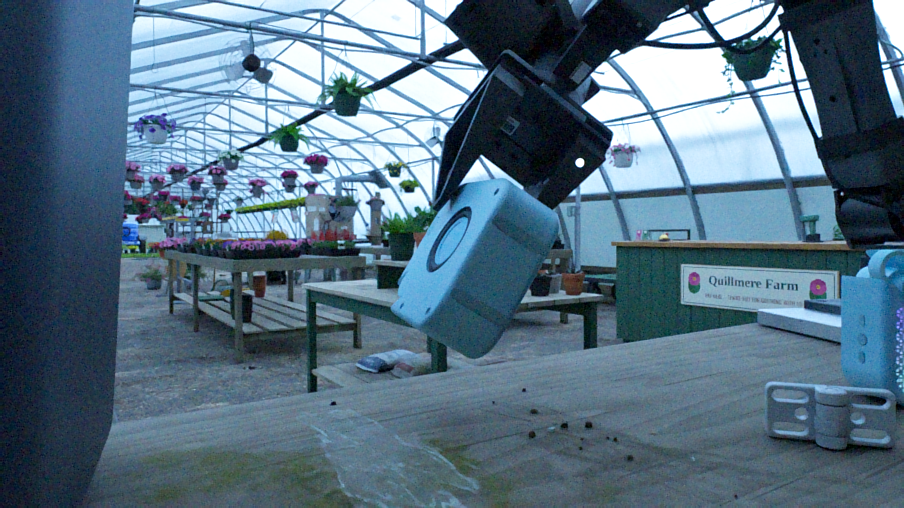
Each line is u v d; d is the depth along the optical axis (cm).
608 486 27.2
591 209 901.8
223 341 556.4
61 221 15.5
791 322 66.3
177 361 470.7
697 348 58.5
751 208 695.7
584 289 959.5
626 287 508.6
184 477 28.7
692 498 25.9
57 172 14.9
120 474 29.2
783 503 25.3
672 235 801.2
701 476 28.2
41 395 14.6
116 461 30.9
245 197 2211.0
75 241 17.2
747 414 37.5
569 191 40.6
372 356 355.3
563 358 54.6
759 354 55.4
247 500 26.2
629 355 55.6
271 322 506.8
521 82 41.5
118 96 24.2
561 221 958.9
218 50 794.3
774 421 33.0
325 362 461.4
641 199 817.1
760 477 28.0
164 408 343.7
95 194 19.9
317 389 381.9
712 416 37.2
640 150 710.2
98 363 22.4
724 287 431.5
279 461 30.6
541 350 498.8
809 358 53.4
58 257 15.4
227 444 33.2
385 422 36.7
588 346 273.7
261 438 34.1
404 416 37.9
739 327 70.7
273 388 385.6
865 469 28.8
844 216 64.3
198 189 1351.1
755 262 413.0
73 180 16.6
